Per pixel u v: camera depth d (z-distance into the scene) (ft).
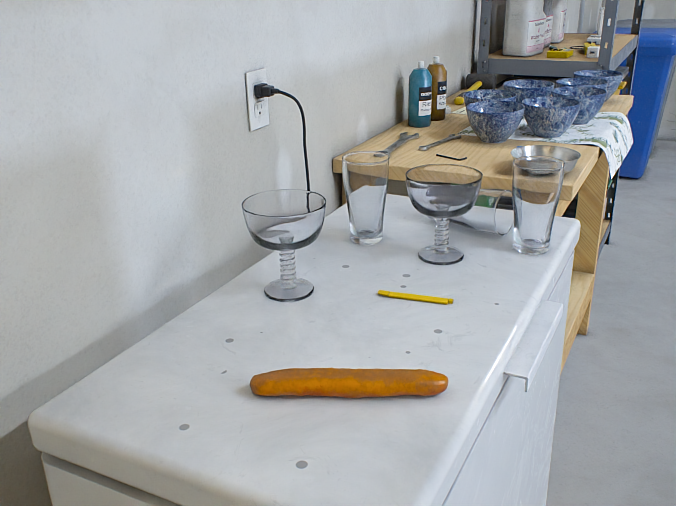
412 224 4.689
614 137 6.191
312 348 3.230
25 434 3.324
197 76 4.012
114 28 3.408
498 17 9.311
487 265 4.042
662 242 11.469
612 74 7.504
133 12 3.502
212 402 2.857
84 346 3.564
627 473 6.461
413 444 2.581
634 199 13.460
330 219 4.817
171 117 3.870
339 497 2.339
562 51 8.262
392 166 5.434
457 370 3.031
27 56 3.005
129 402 2.874
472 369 3.036
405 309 3.564
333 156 5.690
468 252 4.225
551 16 9.097
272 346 3.256
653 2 16.578
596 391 7.655
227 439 2.635
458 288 3.773
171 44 3.780
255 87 4.488
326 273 3.994
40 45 3.054
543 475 5.168
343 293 3.751
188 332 3.399
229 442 2.618
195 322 3.491
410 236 4.489
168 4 3.713
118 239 3.655
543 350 3.345
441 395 2.862
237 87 4.371
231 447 2.591
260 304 3.655
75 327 3.489
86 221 3.441
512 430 3.660
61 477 2.852
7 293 3.104
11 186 3.034
